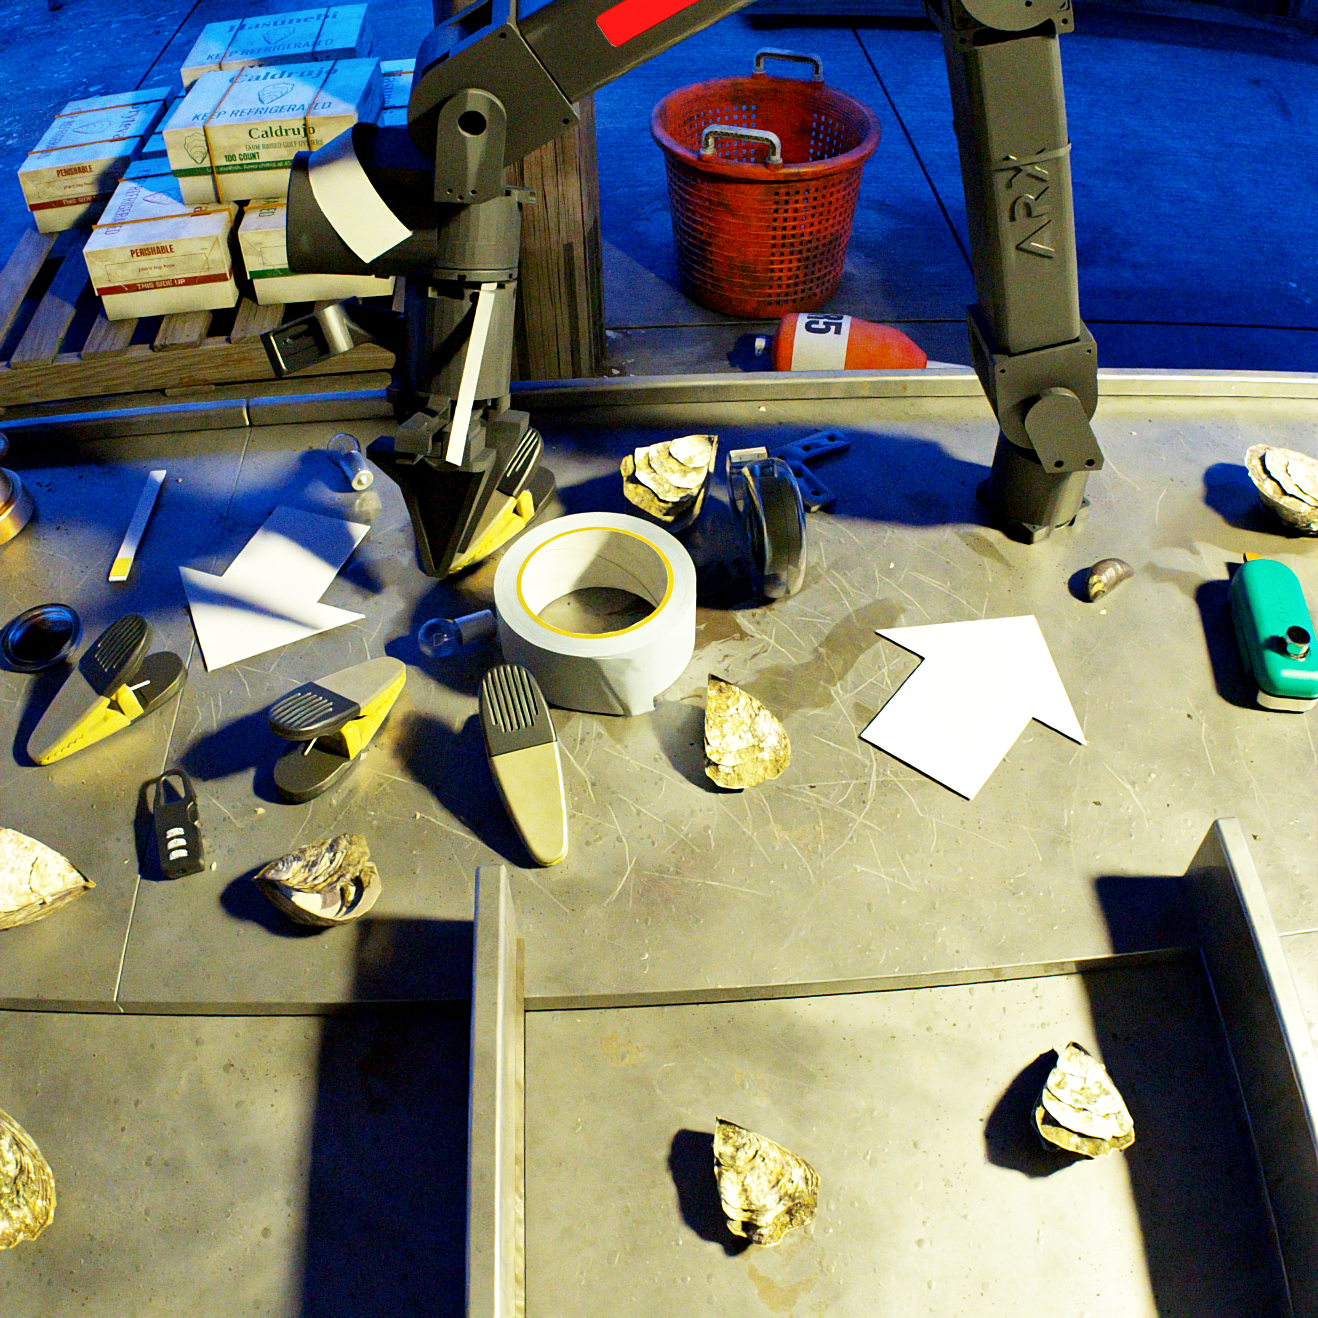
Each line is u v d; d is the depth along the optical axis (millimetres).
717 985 582
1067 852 626
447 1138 549
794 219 2700
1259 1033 519
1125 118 3252
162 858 617
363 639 732
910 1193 527
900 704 691
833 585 756
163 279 2319
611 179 2953
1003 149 585
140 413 857
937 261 2689
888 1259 507
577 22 525
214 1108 556
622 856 631
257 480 830
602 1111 557
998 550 774
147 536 796
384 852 634
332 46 2456
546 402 868
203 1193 527
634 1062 574
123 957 592
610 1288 502
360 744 668
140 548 789
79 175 2556
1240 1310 476
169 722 692
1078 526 789
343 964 591
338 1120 554
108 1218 516
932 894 613
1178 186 2978
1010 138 580
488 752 632
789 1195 509
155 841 638
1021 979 597
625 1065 573
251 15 3903
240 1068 570
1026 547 776
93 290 2701
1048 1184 526
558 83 546
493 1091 492
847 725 684
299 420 866
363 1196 529
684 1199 529
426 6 3849
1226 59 3648
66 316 2404
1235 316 2568
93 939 598
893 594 750
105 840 638
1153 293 2619
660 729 685
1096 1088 535
